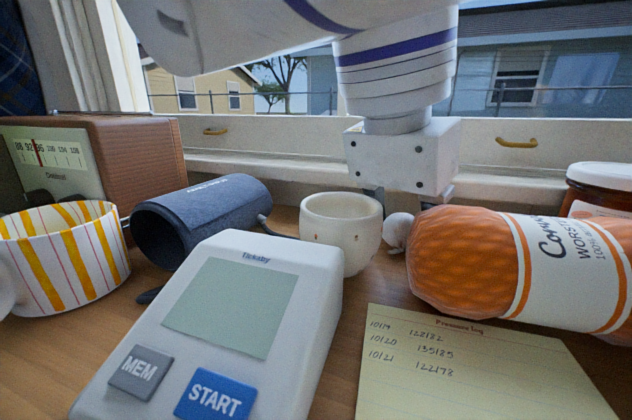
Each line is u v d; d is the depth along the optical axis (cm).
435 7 7.8
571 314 17.2
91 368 17.5
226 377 12.4
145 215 29.5
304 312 14.7
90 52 56.9
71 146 27.5
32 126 29.3
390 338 19.0
